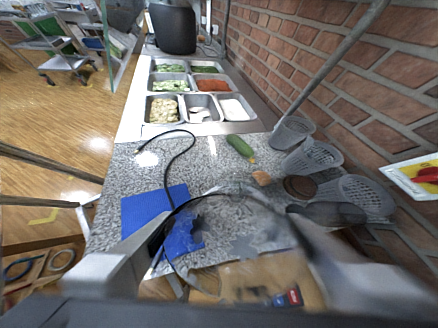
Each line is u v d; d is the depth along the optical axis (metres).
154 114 0.587
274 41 0.579
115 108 1.891
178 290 0.725
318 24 0.401
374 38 0.296
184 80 0.891
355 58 0.331
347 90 0.358
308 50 0.445
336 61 0.324
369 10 0.249
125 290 0.053
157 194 0.349
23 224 0.949
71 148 1.394
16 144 1.363
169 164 0.407
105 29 0.220
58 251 0.875
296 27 0.469
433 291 0.278
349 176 0.303
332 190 0.297
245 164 0.442
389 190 0.317
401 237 0.311
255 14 0.671
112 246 0.275
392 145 0.296
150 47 1.153
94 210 1.047
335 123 0.405
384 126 0.303
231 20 0.930
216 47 1.280
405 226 0.300
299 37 0.463
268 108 0.685
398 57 0.267
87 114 1.755
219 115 0.610
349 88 0.353
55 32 2.319
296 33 0.471
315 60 0.425
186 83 0.852
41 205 0.732
